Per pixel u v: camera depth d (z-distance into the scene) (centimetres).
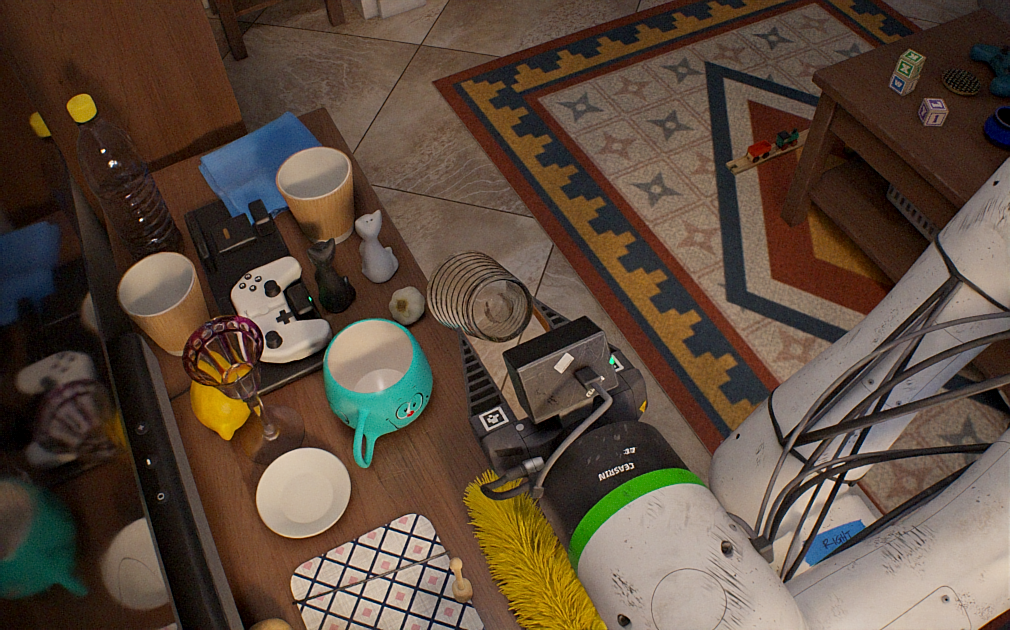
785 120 217.3
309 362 99.0
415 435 94.0
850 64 161.5
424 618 80.9
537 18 250.5
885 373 69.2
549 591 73.7
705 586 42.5
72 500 42.6
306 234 110.9
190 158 124.5
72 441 47.1
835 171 187.0
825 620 49.9
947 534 50.2
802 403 74.9
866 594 49.8
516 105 224.3
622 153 211.2
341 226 109.6
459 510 88.3
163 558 66.5
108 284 126.4
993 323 63.3
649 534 45.9
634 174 206.4
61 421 46.6
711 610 41.3
